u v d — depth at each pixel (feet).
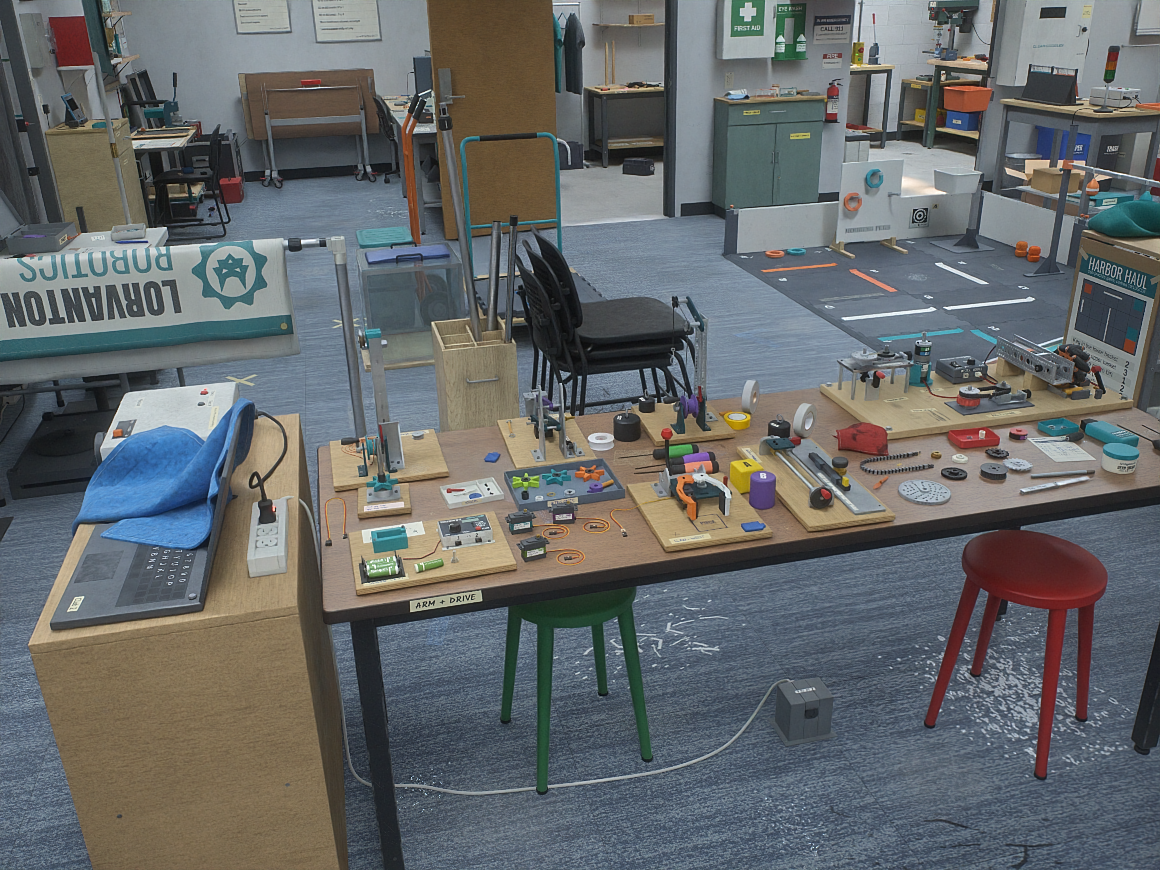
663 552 5.832
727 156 24.854
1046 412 7.427
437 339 11.496
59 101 21.672
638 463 6.935
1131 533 10.698
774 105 24.645
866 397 7.693
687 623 9.393
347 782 7.604
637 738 7.968
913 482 6.531
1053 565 7.404
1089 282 11.767
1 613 9.845
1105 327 11.604
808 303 18.601
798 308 18.443
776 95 24.970
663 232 24.474
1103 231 11.503
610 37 33.852
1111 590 9.716
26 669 9.003
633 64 34.372
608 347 11.550
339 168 33.374
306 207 28.572
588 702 8.387
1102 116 19.712
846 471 6.620
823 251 22.196
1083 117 20.222
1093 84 27.518
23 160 15.705
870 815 7.169
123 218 21.102
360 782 7.601
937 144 36.494
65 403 14.992
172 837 5.425
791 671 8.696
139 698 5.060
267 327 10.866
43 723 8.319
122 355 10.790
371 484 6.413
